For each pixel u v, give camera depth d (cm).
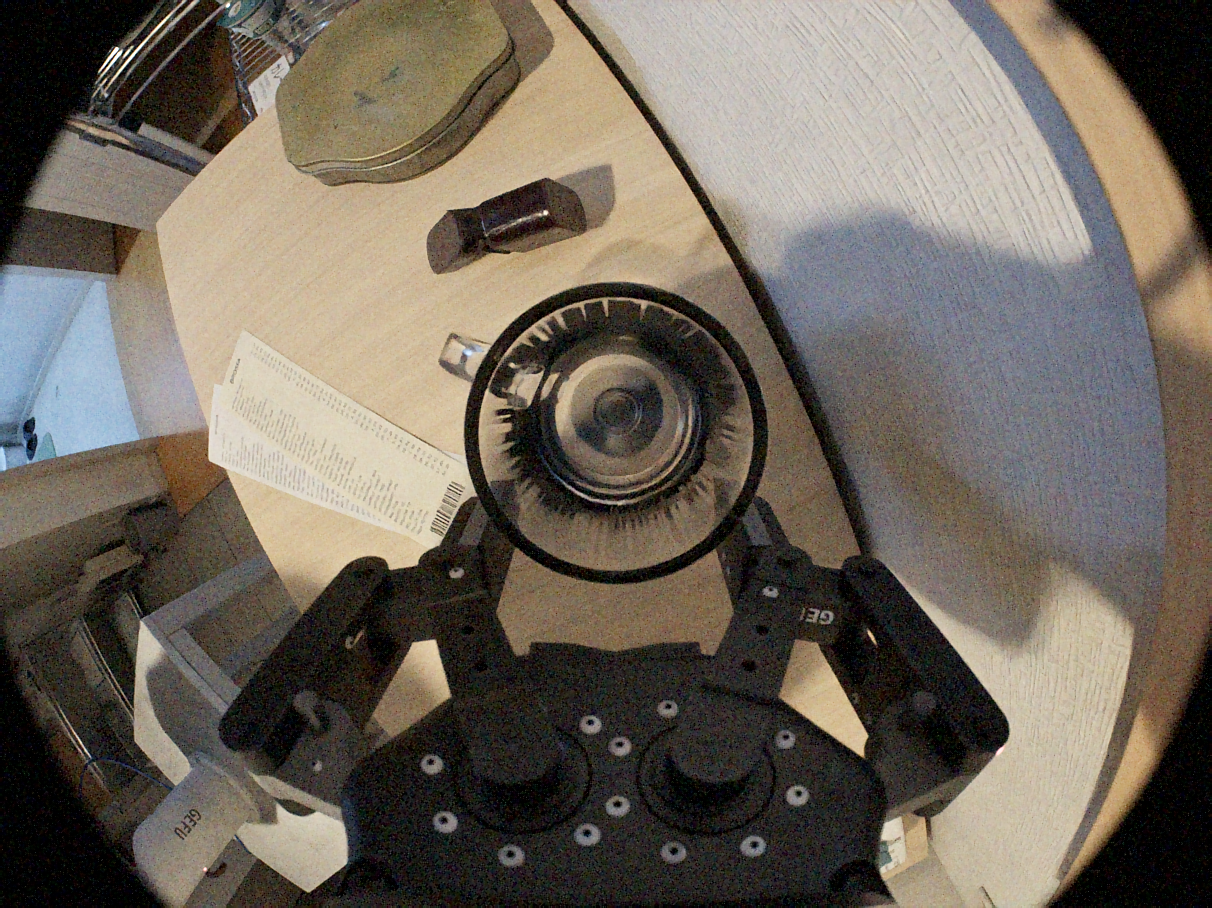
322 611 8.7
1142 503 6.1
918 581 22.6
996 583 14.5
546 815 5.3
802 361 26.3
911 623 8.1
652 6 15.9
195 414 124.2
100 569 105.8
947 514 17.0
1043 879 9.9
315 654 7.5
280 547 28.2
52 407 126.2
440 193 24.8
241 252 25.3
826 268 18.0
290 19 38.3
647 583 27.8
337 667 7.9
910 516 20.9
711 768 5.2
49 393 125.2
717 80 16.3
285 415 26.8
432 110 20.2
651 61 20.5
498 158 24.4
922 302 12.9
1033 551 11.5
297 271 25.5
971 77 5.9
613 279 25.4
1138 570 6.4
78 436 127.6
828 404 25.6
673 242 25.0
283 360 26.3
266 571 59.0
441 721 6.7
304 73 19.6
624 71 24.8
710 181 24.3
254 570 57.2
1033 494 10.8
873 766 6.1
